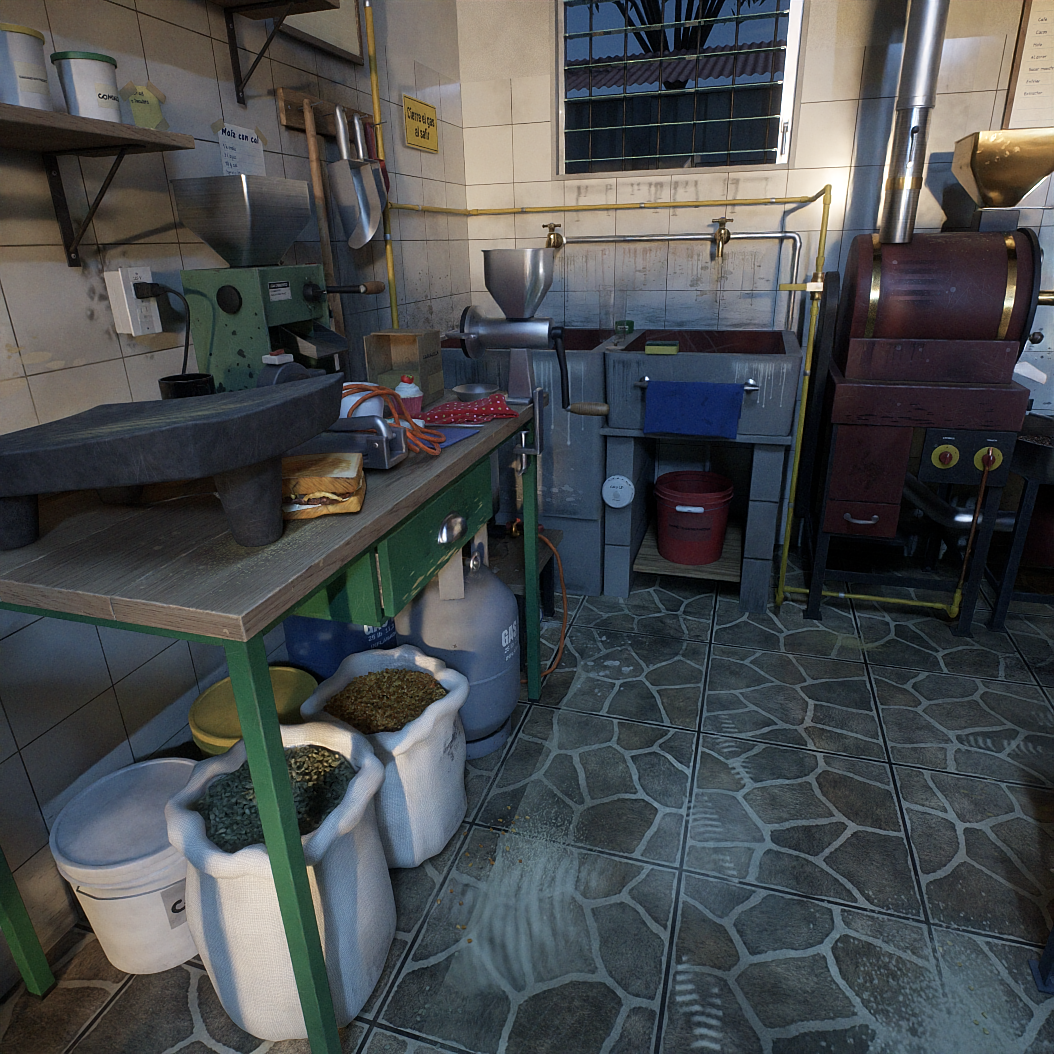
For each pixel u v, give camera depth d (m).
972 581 2.153
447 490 1.218
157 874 1.151
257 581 0.757
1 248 1.094
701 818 1.546
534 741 1.801
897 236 2.005
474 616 1.597
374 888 1.141
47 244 1.165
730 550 2.568
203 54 1.446
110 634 1.357
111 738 1.380
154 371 1.403
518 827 1.535
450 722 1.402
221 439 0.695
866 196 2.393
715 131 10.008
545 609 2.391
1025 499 2.082
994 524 2.076
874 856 1.437
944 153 2.286
